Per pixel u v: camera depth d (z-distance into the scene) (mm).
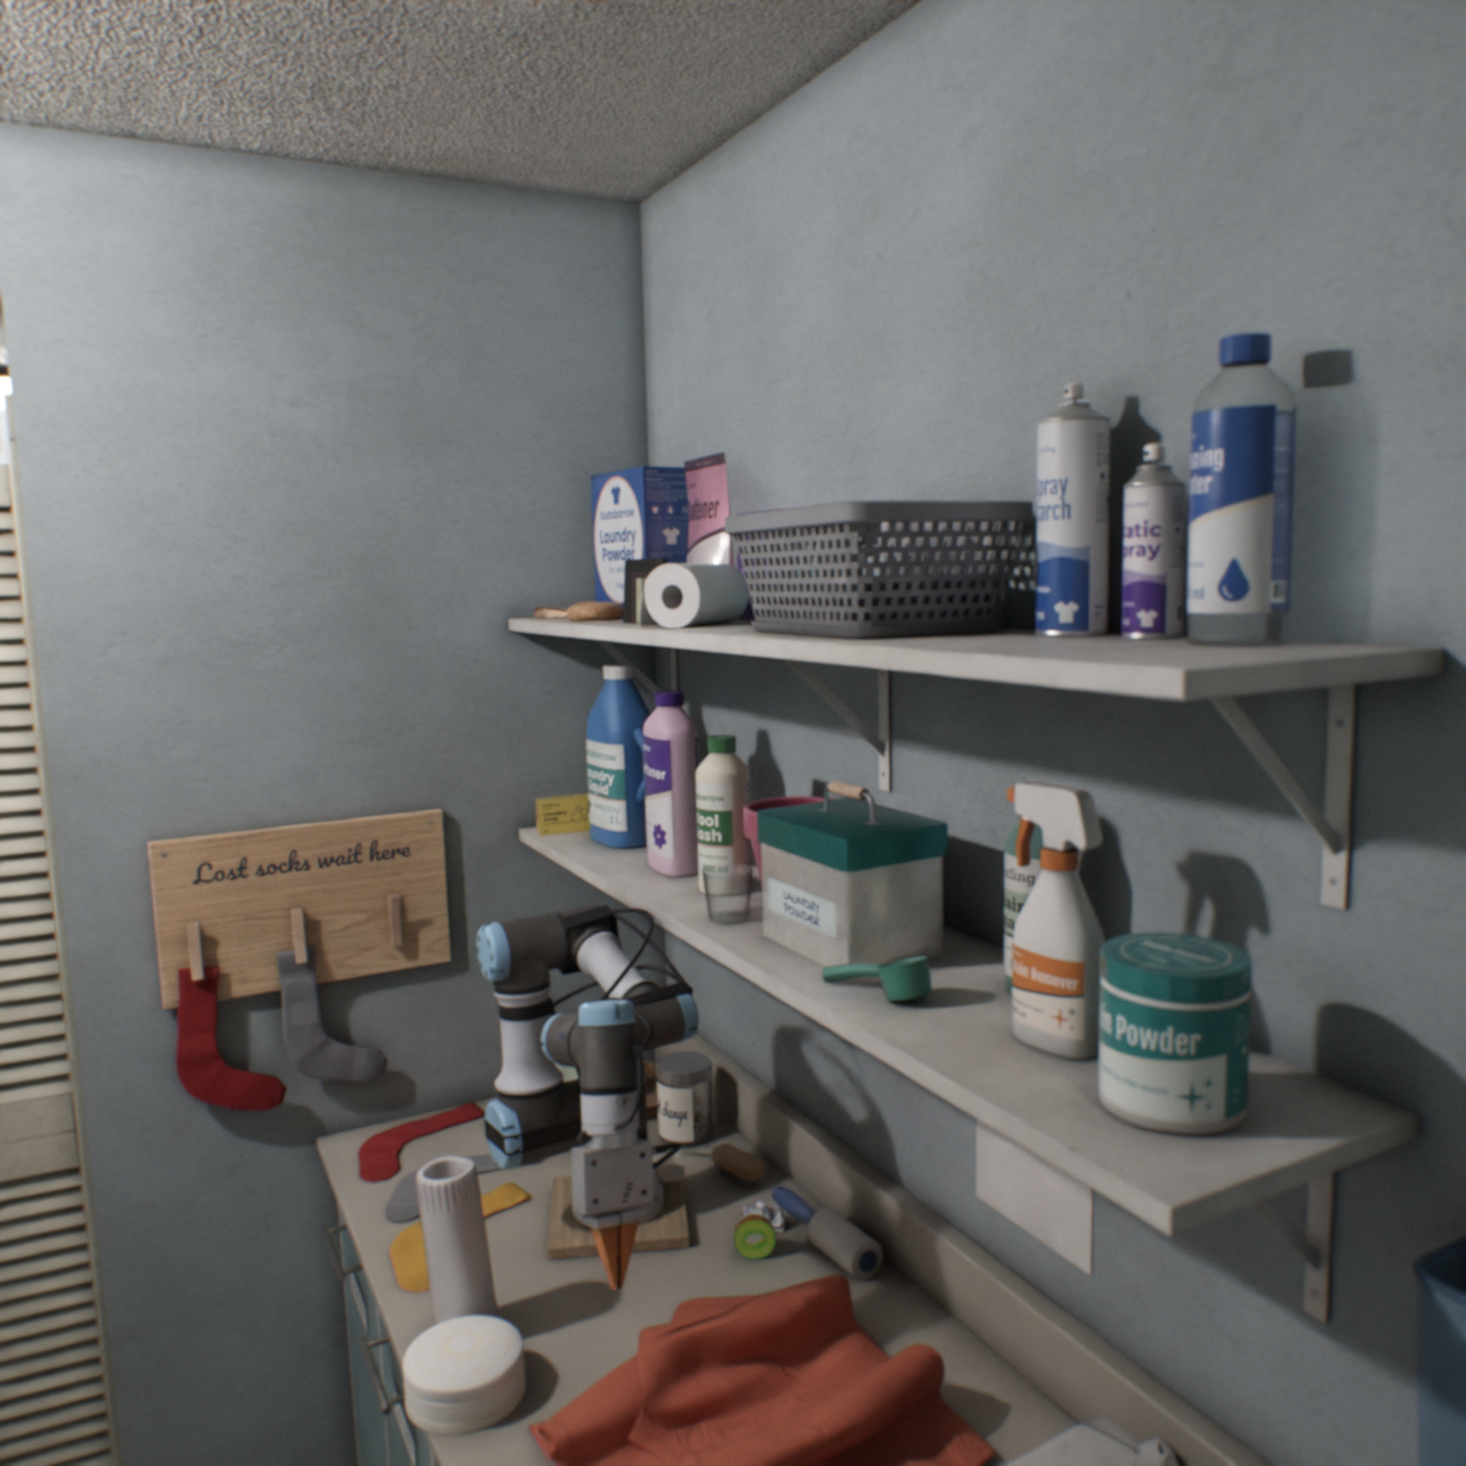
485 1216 1680
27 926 1856
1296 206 944
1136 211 1087
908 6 1344
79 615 1709
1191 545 950
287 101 1564
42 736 1764
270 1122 1908
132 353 1706
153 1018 1811
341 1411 2011
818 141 1539
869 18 1371
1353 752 938
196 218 1726
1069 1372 1253
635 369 2066
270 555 1821
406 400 1892
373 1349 1750
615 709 1860
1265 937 1028
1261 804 1021
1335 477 934
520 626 1942
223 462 1777
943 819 1423
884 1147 1599
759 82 1544
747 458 1777
